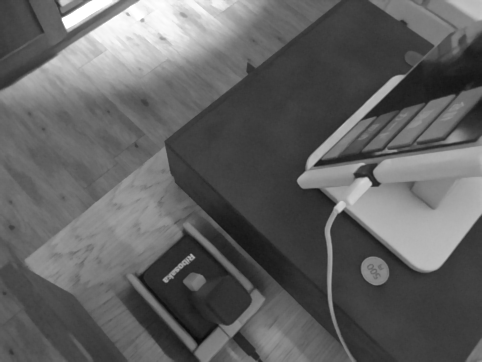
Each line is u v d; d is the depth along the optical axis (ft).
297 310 1.566
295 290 1.479
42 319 1.021
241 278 1.443
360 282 1.291
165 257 1.422
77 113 5.309
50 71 5.559
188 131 1.487
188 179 1.554
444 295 1.287
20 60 5.183
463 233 1.328
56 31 5.284
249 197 1.392
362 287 1.285
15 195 4.818
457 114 0.849
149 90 5.504
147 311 1.541
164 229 1.673
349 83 1.607
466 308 1.273
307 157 1.465
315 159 1.414
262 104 1.549
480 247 1.356
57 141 5.131
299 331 1.536
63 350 0.995
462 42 1.257
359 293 1.277
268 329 1.534
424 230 1.326
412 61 1.659
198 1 6.202
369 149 1.005
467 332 1.244
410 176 0.835
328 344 1.522
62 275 1.580
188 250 1.431
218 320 1.044
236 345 1.506
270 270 1.548
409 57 1.666
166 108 5.400
